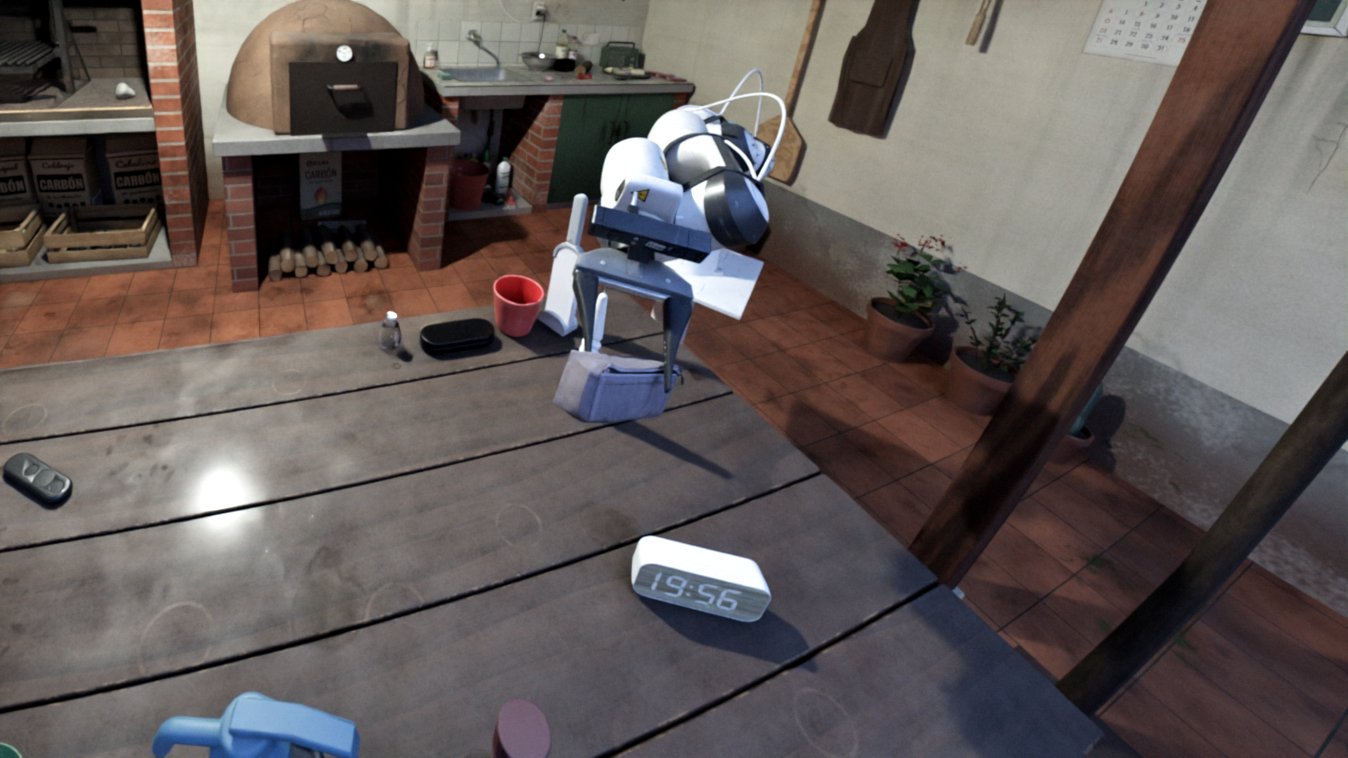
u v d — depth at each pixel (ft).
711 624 1.869
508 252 9.278
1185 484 4.423
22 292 7.430
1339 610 3.562
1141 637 2.707
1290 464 2.216
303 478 2.426
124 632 1.775
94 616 1.814
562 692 1.670
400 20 10.552
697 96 10.796
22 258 7.727
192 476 2.398
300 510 2.274
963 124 6.389
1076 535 4.337
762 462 2.575
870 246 7.594
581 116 10.323
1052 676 3.306
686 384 3.104
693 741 1.534
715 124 3.431
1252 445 4.020
